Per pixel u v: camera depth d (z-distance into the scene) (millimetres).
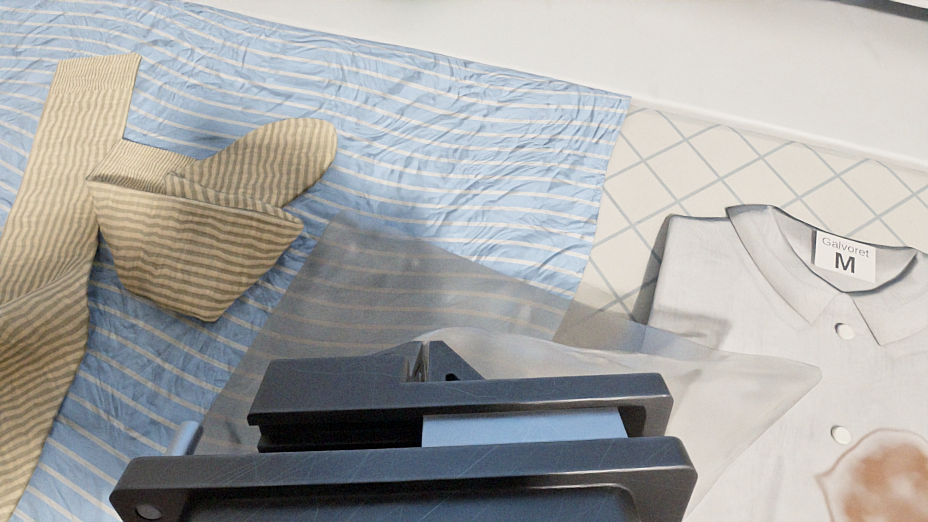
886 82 405
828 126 386
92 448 234
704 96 397
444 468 91
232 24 334
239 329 258
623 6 437
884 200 290
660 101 396
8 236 273
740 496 219
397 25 427
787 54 416
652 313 252
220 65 328
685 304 253
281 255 274
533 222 283
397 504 89
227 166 292
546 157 300
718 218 283
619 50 416
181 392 245
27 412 235
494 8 435
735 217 282
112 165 290
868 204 289
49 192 285
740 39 422
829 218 285
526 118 309
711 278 261
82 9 350
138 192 262
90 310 261
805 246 276
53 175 290
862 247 273
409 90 315
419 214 285
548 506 88
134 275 257
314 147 297
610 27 427
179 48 335
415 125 309
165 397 244
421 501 89
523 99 311
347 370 112
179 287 246
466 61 327
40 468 230
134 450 234
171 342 255
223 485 88
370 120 311
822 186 294
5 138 307
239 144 298
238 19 338
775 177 296
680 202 289
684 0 441
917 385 237
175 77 326
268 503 89
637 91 398
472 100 311
